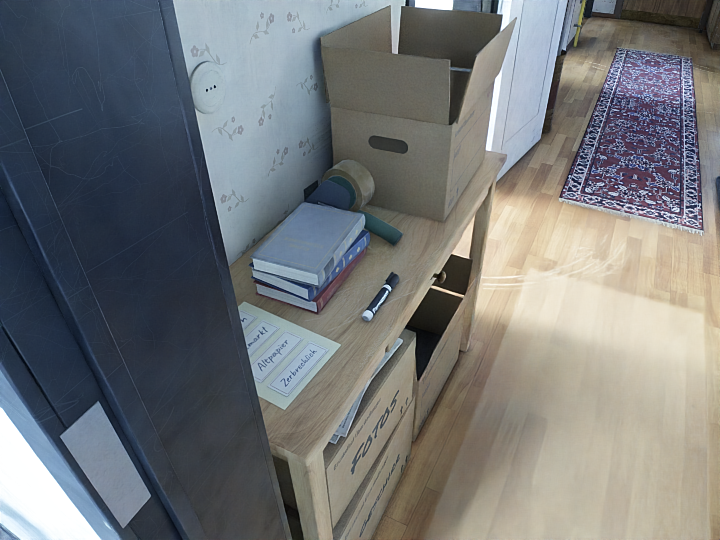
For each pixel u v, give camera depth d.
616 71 4.355
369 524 1.229
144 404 0.358
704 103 3.757
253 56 0.905
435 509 1.356
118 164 0.284
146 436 0.351
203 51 0.796
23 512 0.742
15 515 0.854
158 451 0.367
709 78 4.248
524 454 1.480
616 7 6.008
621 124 3.407
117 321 0.315
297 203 1.184
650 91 3.944
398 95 0.974
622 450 1.479
